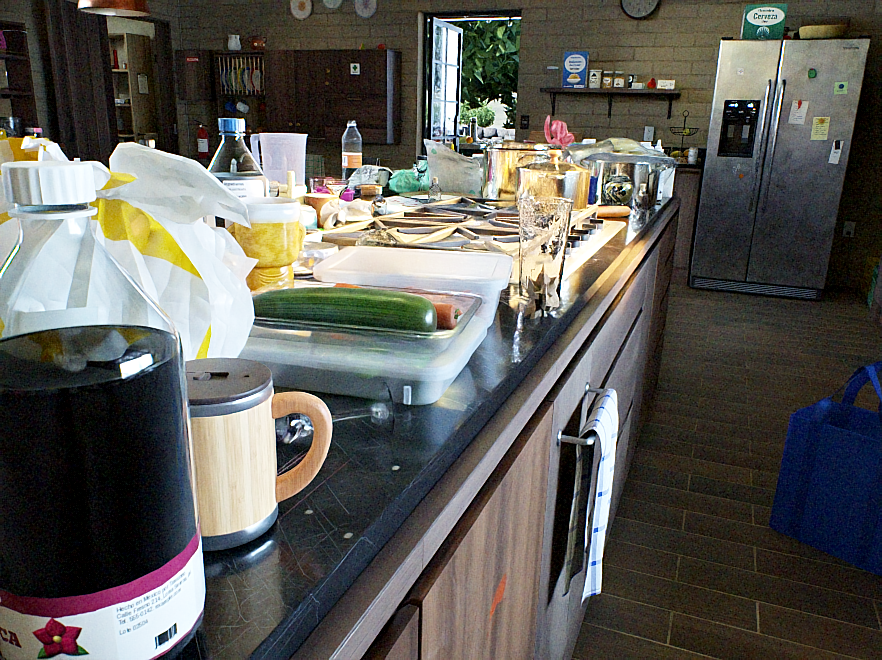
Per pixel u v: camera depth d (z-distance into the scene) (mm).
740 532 2179
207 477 440
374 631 468
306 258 1074
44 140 513
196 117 7449
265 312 738
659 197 2587
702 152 5721
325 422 471
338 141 6918
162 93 7319
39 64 5837
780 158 4919
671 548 2086
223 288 582
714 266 5264
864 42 4570
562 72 5980
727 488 2441
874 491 1956
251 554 460
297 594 423
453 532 656
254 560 454
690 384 3411
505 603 836
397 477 564
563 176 1803
